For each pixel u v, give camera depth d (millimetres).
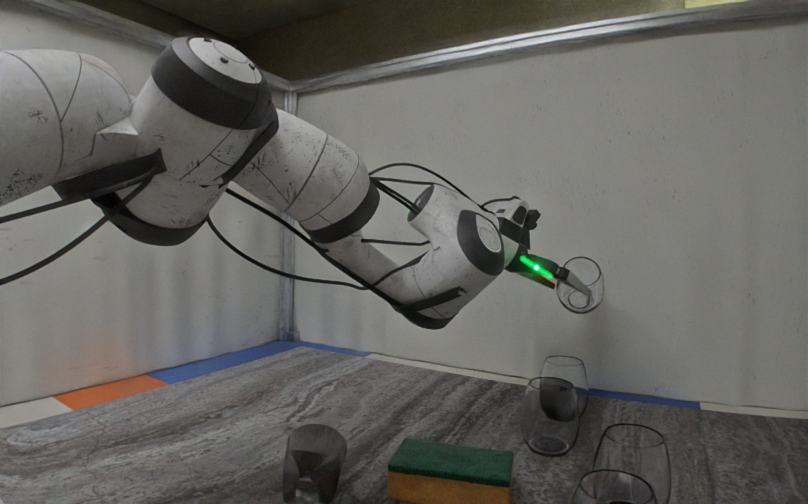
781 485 506
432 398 876
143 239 421
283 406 820
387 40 1806
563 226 980
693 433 690
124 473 547
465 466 527
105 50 887
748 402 794
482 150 1077
